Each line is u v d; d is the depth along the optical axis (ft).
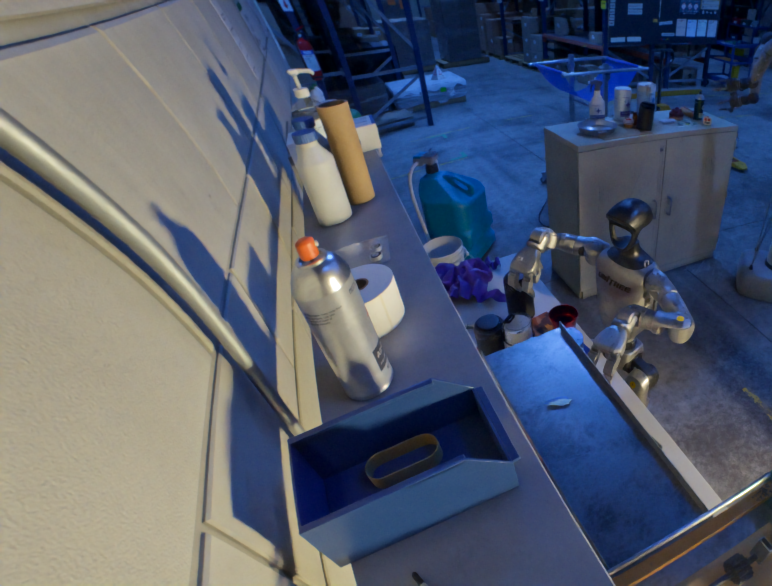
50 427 0.660
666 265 10.671
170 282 1.043
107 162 1.106
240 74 3.269
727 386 8.400
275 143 3.604
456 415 1.511
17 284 0.731
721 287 10.453
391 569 1.191
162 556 0.734
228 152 2.113
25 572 0.564
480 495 1.311
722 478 7.112
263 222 2.335
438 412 1.454
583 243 4.721
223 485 1.013
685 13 21.361
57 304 0.770
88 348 0.780
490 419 1.391
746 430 7.739
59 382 0.703
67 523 0.621
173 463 0.858
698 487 3.686
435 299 1.997
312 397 2.260
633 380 5.383
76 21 1.412
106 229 0.973
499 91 23.862
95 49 1.375
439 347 1.789
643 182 8.580
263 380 1.399
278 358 1.873
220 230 1.620
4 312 0.691
